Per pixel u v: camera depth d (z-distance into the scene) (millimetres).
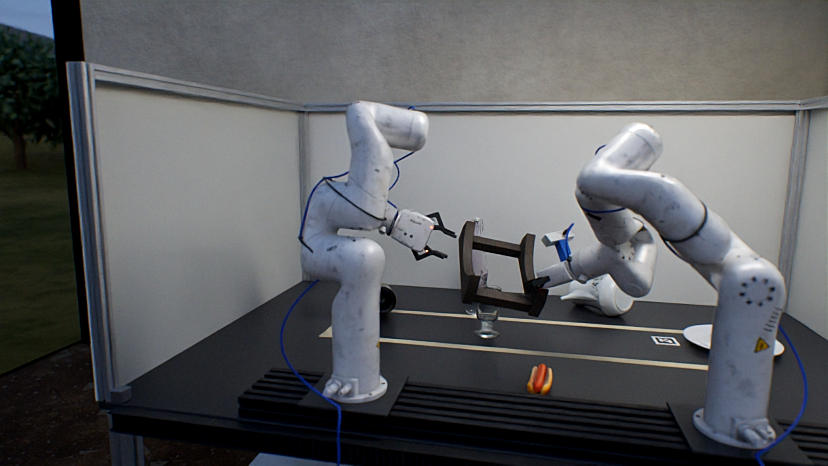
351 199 1039
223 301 1603
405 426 1022
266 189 1834
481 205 1992
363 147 1047
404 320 1686
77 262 3368
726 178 1807
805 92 1939
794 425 893
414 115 1119
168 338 1362
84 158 1068
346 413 1038
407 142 1123
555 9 2073
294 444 1027
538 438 964
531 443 969
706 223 898
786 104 1717
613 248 1197
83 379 2964
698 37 1984
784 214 1780
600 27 2049
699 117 1796
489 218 1993
